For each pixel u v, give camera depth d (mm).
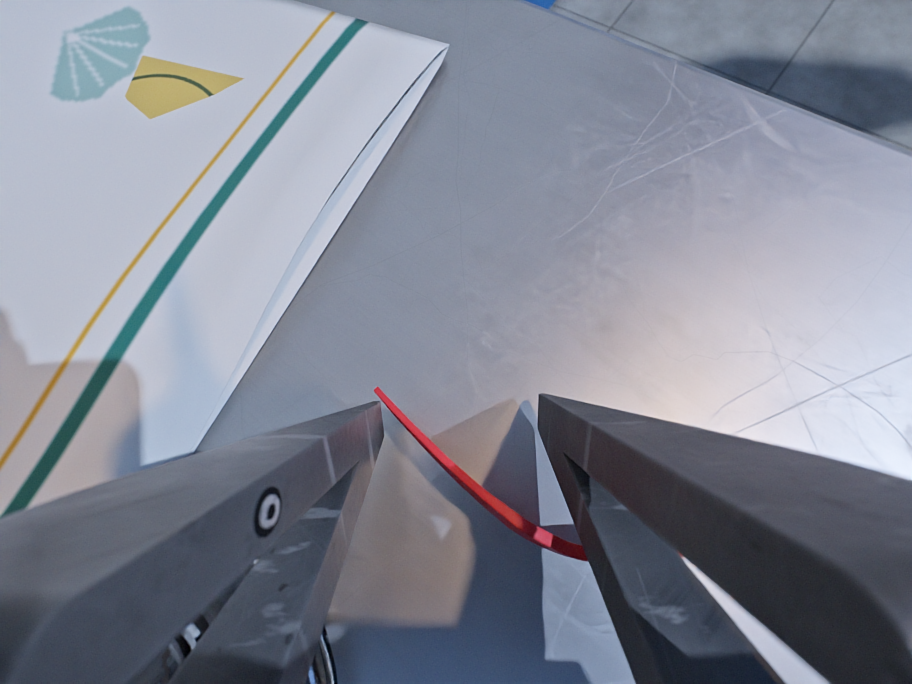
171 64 154
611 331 109
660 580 63
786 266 106
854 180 109
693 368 104
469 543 101
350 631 101
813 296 104
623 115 124
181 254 126
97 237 133
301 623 61
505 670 94
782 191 111
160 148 142
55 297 129
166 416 118
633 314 109
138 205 135
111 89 155
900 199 106
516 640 95
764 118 117
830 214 108
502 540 101
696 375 103
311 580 65
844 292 103
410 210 127
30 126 151
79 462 118
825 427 96
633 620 59
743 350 103
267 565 68
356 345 119
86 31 159
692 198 115
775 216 110
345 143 125
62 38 157
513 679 93
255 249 121
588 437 70
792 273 106
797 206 110
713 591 92
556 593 96
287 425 116
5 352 127
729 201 113
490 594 98
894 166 109
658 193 116
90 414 120
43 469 118
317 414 115
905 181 107
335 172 122
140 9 162
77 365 123
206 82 149
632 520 72
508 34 138
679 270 110
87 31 159
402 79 130
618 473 60
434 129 133
